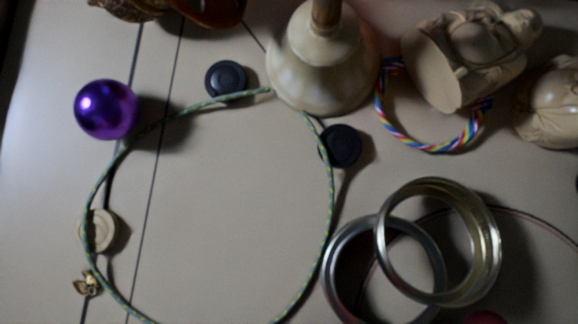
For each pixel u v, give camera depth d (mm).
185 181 309
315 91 290
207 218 305
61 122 322
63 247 310
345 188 301
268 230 301
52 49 330
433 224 293
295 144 307
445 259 290
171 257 303
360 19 308
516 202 291
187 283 300
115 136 292
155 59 323
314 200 301
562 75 263
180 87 319
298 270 296
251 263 299
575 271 283
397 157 301
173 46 323
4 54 331
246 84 309
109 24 329
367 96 305
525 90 292
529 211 290
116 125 284
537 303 282
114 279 304
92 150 317
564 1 306
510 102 300
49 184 316
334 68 264
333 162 295
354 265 293
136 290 302
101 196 312
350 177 301
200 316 297
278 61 299
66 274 307
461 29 255
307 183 303
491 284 261
